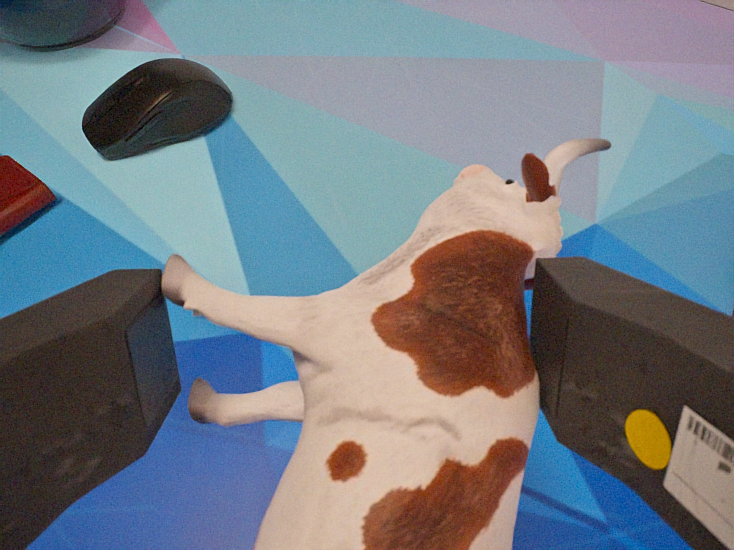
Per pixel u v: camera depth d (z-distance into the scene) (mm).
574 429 87
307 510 79
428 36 464
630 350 75
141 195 367
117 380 82
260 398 111
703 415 65
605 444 82
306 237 346
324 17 481
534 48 454
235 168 380
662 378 71
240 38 465
